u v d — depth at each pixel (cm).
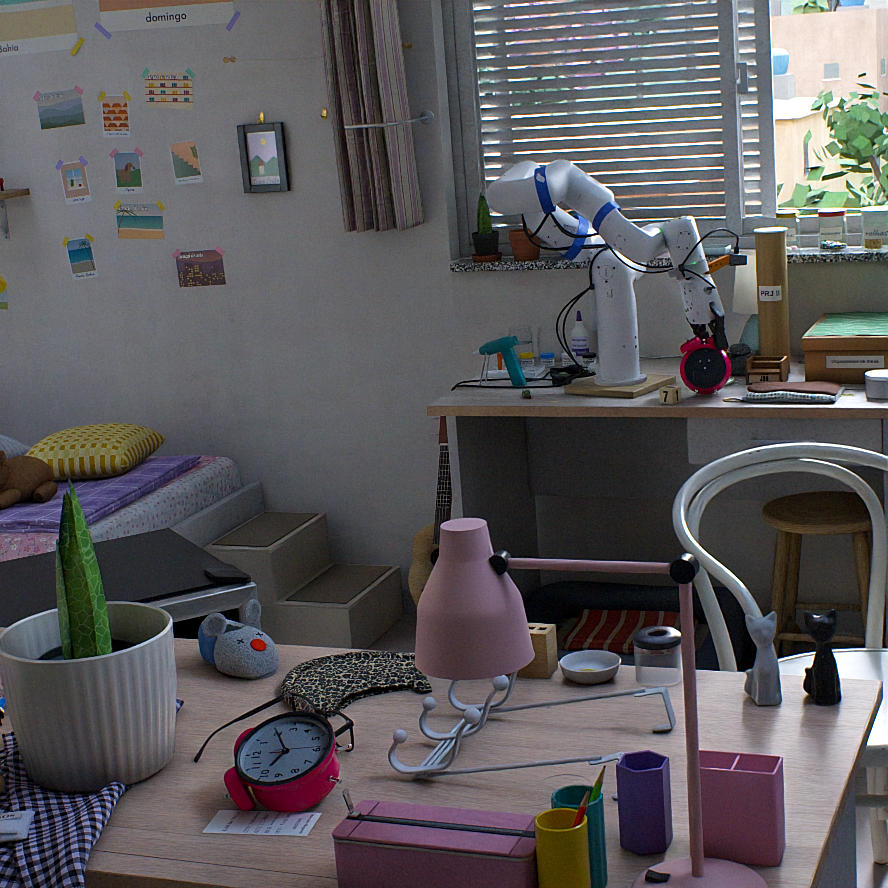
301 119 467.8
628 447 449.2
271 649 234.9
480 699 220.3
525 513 459.0
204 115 478.0
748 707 210.9
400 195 450.9
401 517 485.9
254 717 220.2
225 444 500.9
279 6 462.3
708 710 211.0
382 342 475.0
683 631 158.1
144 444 479.2
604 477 453.6
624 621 442.7
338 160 452.7
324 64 446.0
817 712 207.7
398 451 481.3
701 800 171.7
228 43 470.2
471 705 215.2
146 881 179.1
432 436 476.4
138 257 496.4
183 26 473.9
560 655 420.8
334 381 483.2
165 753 204.5
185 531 458.1
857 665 301.5
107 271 501.3
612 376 405.1
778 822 170.2
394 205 450.3
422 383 473.6
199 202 485.1
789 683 217.5
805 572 447.2
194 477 473.0
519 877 164.0
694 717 159.9
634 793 173.7
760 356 405.4
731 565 454.1
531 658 165.2
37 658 205.6
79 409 516.3
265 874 177.5
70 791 200.0
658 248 387.2
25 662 195.4
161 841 186.9
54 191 501.3
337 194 469.3
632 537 462.2
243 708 223.5
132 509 443.8
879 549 309.1
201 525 466.0
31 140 500.0
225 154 478.6
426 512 482.7
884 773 313.7
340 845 170.5
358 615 459.2
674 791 189.3
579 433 453.2
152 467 470.3
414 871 168.1
